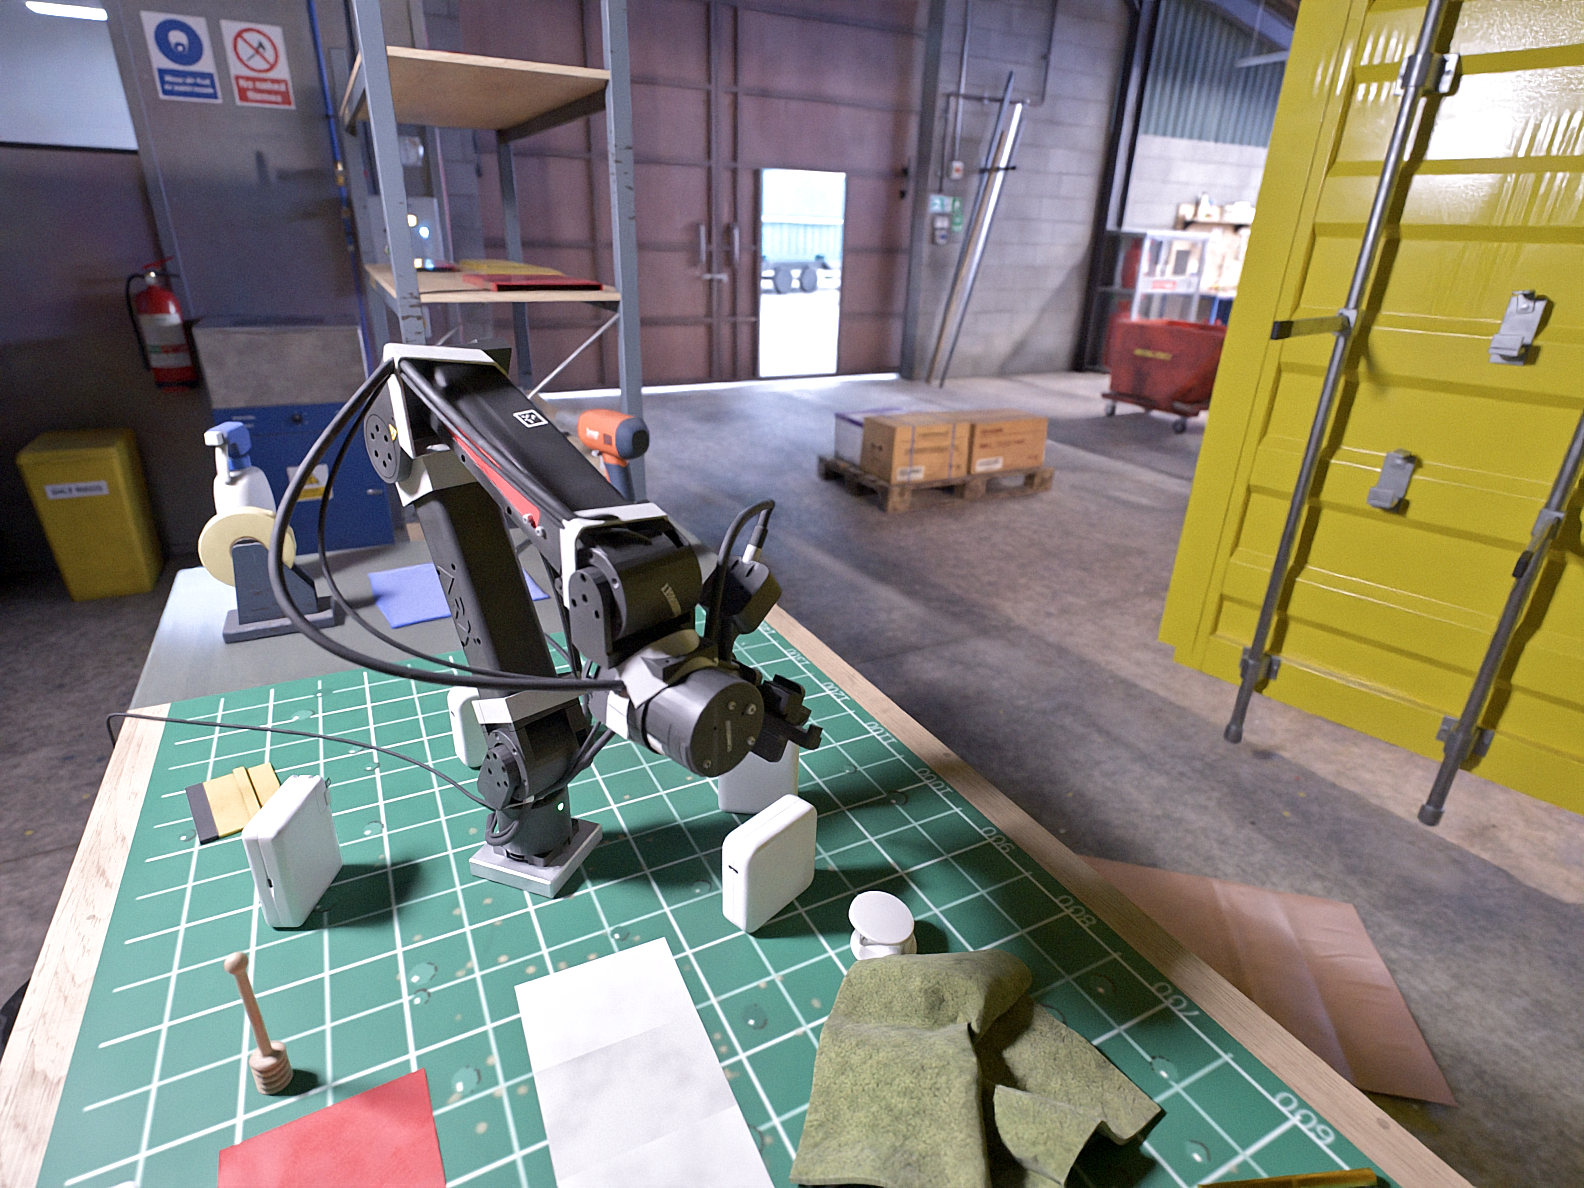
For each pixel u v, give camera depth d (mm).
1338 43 1869
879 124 7878
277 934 659
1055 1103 518
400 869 729
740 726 512
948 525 4451
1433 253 1870
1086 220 8990
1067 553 4110
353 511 3582
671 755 500
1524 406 1818
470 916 682
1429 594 2032
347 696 988
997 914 701
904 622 3329
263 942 651
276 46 3303
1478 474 1903
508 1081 552
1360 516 2098
